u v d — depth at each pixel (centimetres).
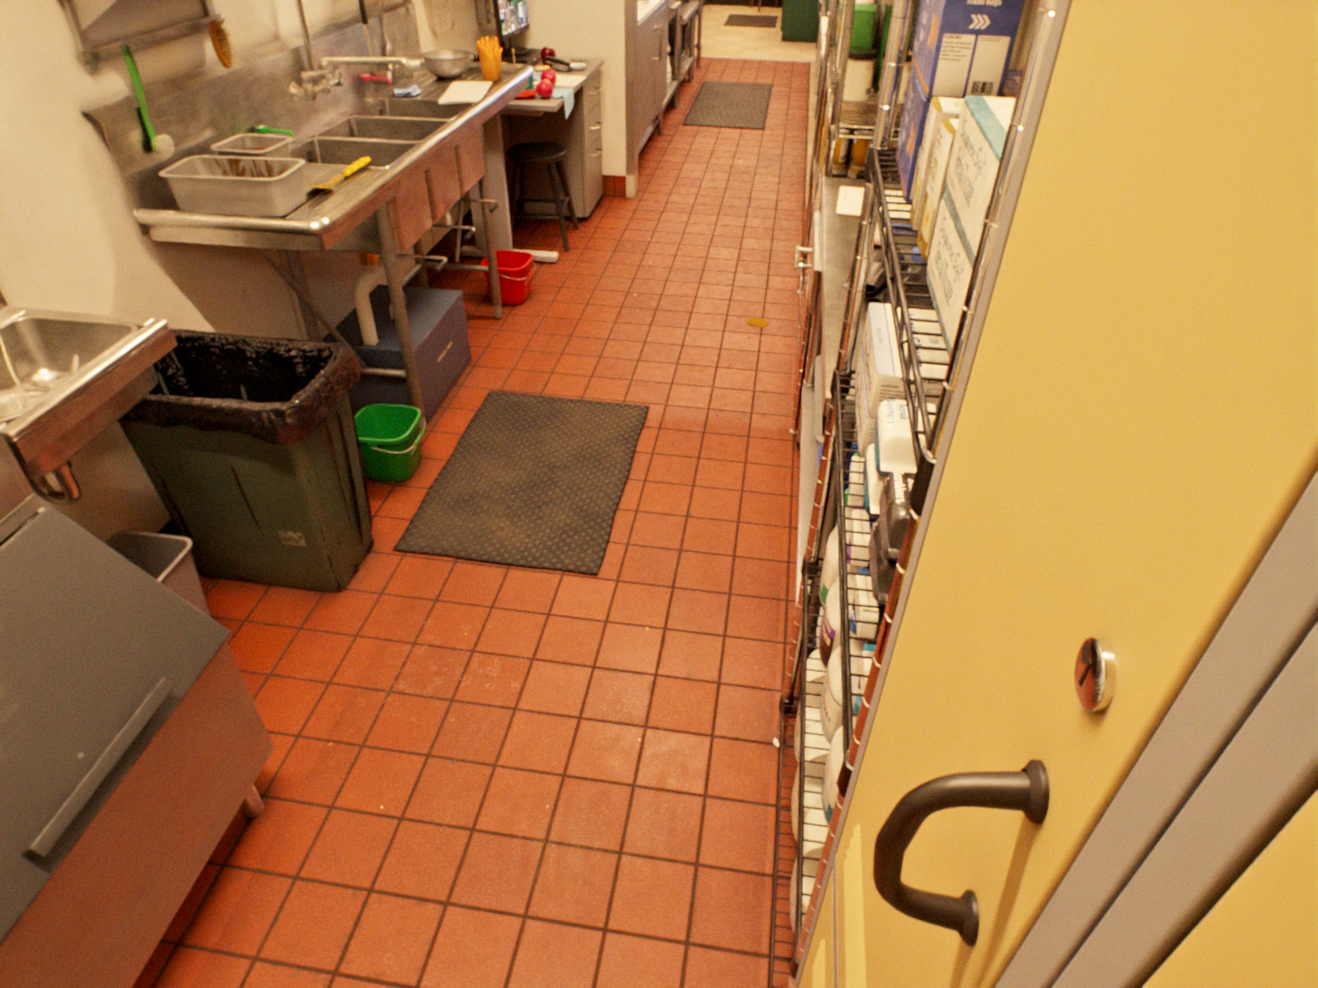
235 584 231.2
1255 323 18.2
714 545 246.7
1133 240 24.9
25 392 160.2
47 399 145.0
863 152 295.1
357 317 296.9
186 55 220.3
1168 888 19.3
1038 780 27.2
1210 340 20.0
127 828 130.8
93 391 152.9
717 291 387.6
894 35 102.2
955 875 36.4
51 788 118.0
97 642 131.6
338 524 220.6
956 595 41.4
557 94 376.7
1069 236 30.5
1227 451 18.8
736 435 292.9
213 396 225.2
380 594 228.9
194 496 212.0
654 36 501.7
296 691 202.4
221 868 167.0
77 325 169.9
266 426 188.5
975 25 81.6
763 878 167.0
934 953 38.3
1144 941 20.0
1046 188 33.7
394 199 248.1
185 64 220.3
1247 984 16.0
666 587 232.5
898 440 95.1
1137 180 25.0
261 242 205.2
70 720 123.7
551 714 198.1
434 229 393.1
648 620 222.5
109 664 131.4
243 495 208.4
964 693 38.1
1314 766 15.0
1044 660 28.7
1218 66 20.8
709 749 190.9
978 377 41.5
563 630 219.3
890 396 106.2
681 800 180.6
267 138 231.3
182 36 215.6
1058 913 25.2
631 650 214.2
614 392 314.9
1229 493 18.5
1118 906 21.5
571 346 343.4
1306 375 16.3
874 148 110.4
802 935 96.3
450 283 391.3
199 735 146.7
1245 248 18.8
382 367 282.3
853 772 68.0
